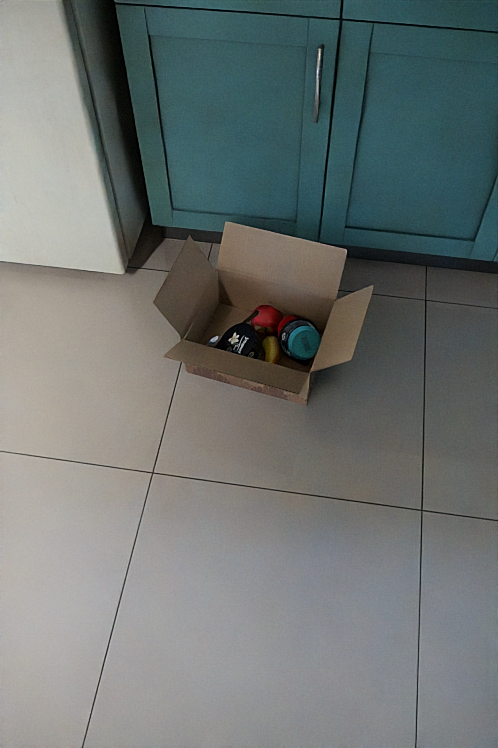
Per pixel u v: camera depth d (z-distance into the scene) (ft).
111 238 5.618
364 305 5.049
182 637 4.417
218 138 5.170
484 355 5.644
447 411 5.348
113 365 5.622
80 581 4.626
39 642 4.404
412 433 5.241
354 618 4.474
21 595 4.575
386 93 4.643
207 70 4.710
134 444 5.211
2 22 4.152
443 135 4.843
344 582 4.608
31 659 4.345
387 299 5.988
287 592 4.574
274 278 5.503
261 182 5.459
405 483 5.009
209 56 4.620
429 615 4.479
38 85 4.495
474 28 4.154
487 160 4.955
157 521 4.864
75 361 5.649
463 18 4.115
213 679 4.272
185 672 4.296
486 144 4.847
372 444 5.192
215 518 4.873
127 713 4.165
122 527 4.840
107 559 4.711
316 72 4.423
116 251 5.747
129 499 4.959
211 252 6.323
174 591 4.584
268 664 4.319
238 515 4.884
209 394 5.458
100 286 6.104
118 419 5.335
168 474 5.072
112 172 5.317
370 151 5.054
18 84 4.511
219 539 4.785
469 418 5.310
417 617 4.472
